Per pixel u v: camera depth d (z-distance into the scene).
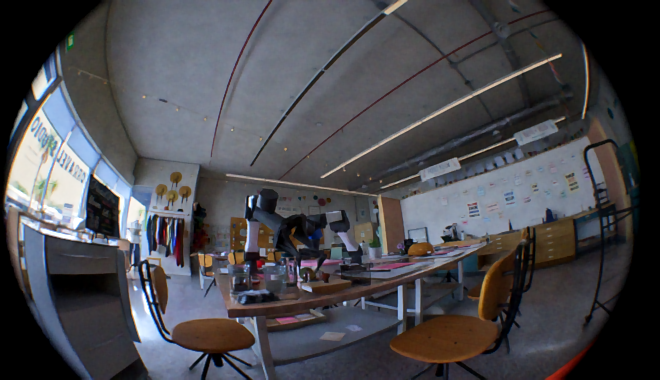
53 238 0.161
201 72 2.084
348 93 2.971
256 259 0.965
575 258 1.002
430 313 1.513
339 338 0.892
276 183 7.381
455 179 6.254
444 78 2.362
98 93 1.242
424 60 2.057
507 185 2.672
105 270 0.408
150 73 1.704
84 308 0.199
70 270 0.208
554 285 0.837
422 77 2.438
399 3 0.960
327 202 8.754
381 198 4.622
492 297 0.319
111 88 1.536
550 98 1.605
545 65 1.008
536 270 1.551
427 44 1.725
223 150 4.608
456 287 1.581
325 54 2.106
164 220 4.014
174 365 0.534
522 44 0.925
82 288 0.307
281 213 7.439
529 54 1.034
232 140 4.204
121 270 0.554
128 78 1.561
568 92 1.053
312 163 5.811
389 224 4.504
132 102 2.136
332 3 1.208
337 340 0.865
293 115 3.538
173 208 4.462
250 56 2.001
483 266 2.521
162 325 0.526
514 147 4.229
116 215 1.435
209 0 0.843
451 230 3.656
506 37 0.912
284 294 0.493
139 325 0.872
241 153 4.877
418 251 1.549
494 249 2.392
